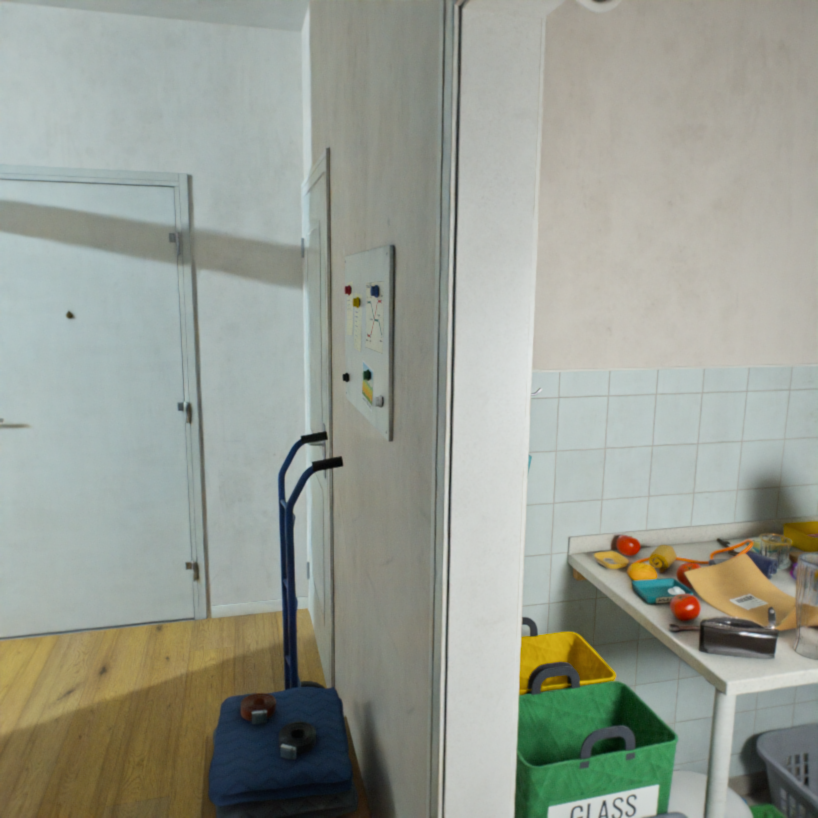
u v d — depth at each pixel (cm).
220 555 335.7
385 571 161.5
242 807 159.1
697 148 182.3
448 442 107.1
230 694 276.6
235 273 314.8
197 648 311.1
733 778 222.7
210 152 303.5
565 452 188.2
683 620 153.6
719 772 140.0
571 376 184.7
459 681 114.3
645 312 186.9
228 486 330.8
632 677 206.8
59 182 291.2
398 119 134.5
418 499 128.9
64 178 290.4
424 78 115.7
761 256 192.7
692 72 178.2
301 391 331.5
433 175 112.4
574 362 184.3
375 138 156.4
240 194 309.4
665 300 187.8
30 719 260.0
